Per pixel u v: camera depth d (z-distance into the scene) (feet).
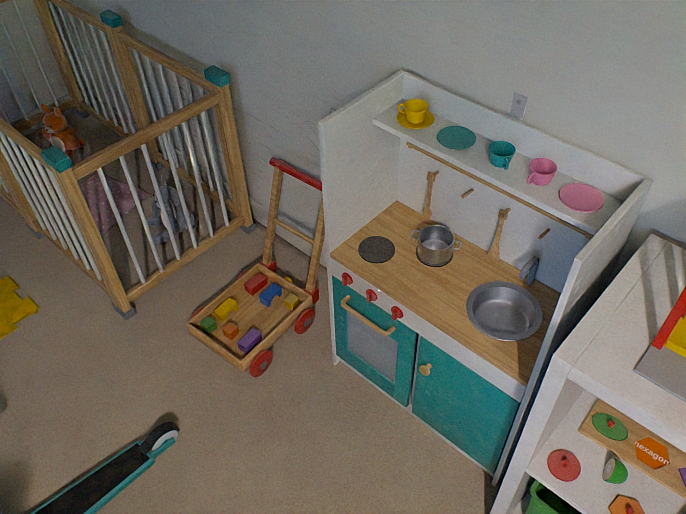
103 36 7.340
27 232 7.614
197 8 6.064
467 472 5.466
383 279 4.844
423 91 4.533
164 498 5.345
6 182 7.007
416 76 4.527
